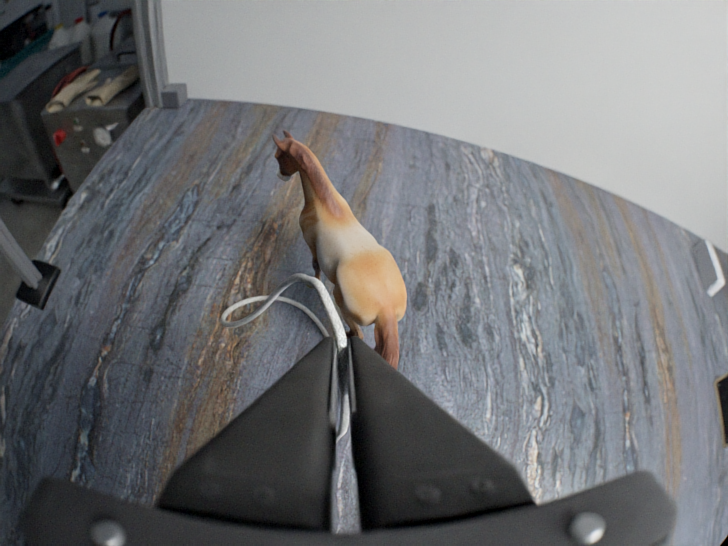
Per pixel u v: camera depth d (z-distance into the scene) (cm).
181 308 34.4
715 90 34.1
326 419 9.1
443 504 5.6
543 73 46.4
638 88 42.4
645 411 34.6
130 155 46.4
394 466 6.8
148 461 24.9
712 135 42.2
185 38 46.7
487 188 53.6
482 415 32.9
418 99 55.0
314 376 11.3
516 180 56.6
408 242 44.3
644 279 49.3
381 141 55.9
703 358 41.4
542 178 59.0
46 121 68.1
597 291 45.4
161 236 39.0
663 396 36.2
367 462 7.2
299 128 54.8
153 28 41.6
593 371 37.4
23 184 115.4
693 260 57.9
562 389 35.6
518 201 53.3
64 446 22.7
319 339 35.3
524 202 53.5
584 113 50.3
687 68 34.3
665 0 26.3
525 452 30.8
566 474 29.4
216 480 6.0
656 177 56.3
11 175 105.9
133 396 28.1
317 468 6.9
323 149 52.4
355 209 46.1
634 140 51.3
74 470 21.7
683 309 47.4
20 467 18.9
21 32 161.8
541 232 50.1
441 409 9.2
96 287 33.5
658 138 48.8
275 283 38.1
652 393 36.3
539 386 35.5
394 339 25.0
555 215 53.4
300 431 8.1
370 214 46.0
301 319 36.2
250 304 36.2
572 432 32.5
